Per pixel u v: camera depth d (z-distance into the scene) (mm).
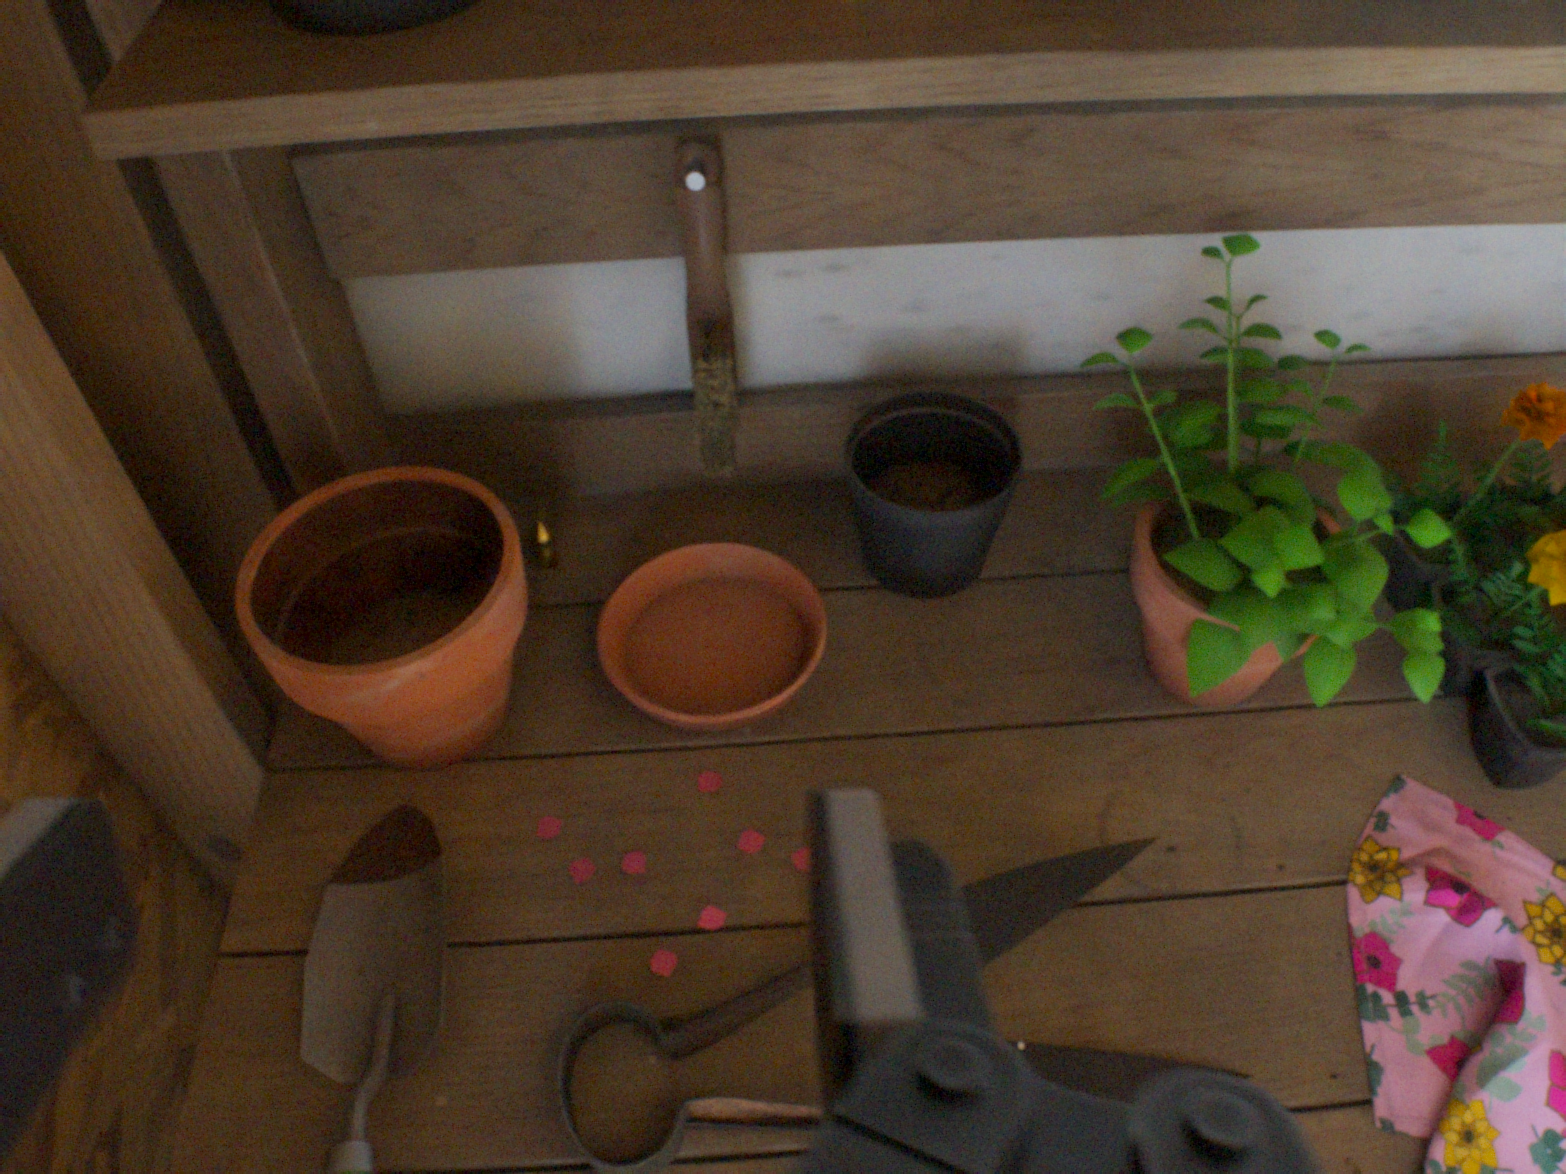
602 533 822
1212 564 599
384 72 442
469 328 765
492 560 695
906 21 460
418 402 807
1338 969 606
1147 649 717
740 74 439
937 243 708
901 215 692
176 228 690
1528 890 629
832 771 693
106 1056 714
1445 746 693
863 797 124
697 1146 557
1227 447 698
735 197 677
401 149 642
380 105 438
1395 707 713
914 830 666
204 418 756
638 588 765
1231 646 629
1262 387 642
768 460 831
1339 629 566
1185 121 656
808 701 726
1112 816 669
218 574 864
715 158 634
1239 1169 79
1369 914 623
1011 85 448
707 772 690
